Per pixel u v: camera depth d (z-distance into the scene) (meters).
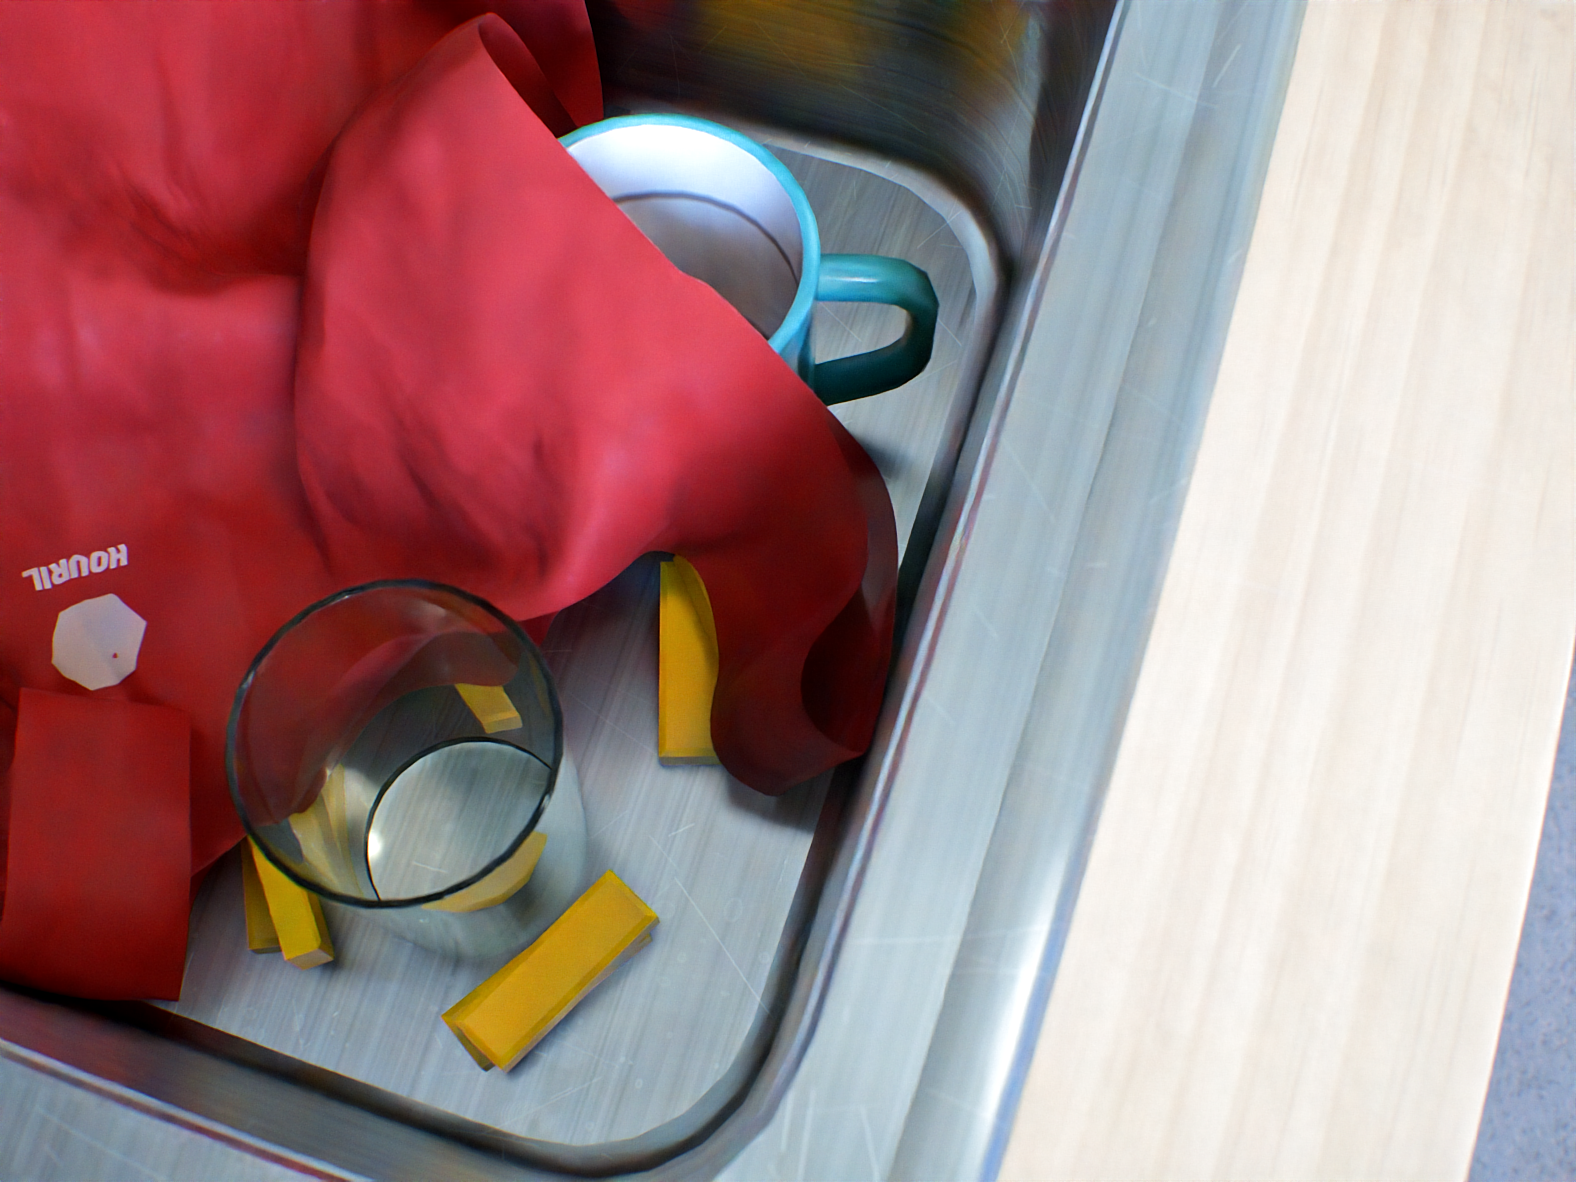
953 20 0.492
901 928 0.328
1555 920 1.228
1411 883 0.332
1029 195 0.506
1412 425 0.362
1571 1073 1.193
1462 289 0.373
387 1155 0.368
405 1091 0.466
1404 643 0.347
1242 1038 0.323
